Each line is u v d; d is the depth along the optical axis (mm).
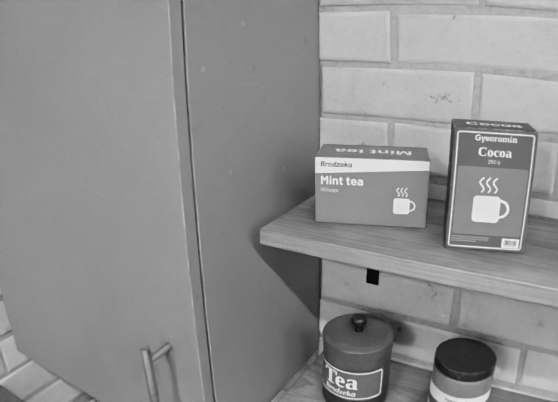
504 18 564
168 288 556
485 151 485
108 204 567
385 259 521
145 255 559
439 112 642
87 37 507
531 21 548
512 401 677
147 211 535
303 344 807
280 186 664
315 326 837
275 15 590
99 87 519
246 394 672
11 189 681
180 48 464
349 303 812
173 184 503
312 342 837
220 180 550
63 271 667
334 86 707
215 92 518
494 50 583
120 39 483
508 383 704
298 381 754
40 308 741
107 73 506
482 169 492
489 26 576
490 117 609
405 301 753
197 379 581
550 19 536
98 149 549
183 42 469
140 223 547
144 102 490
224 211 566
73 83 540
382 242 549
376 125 694
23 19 558
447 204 528
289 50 631
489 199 500
